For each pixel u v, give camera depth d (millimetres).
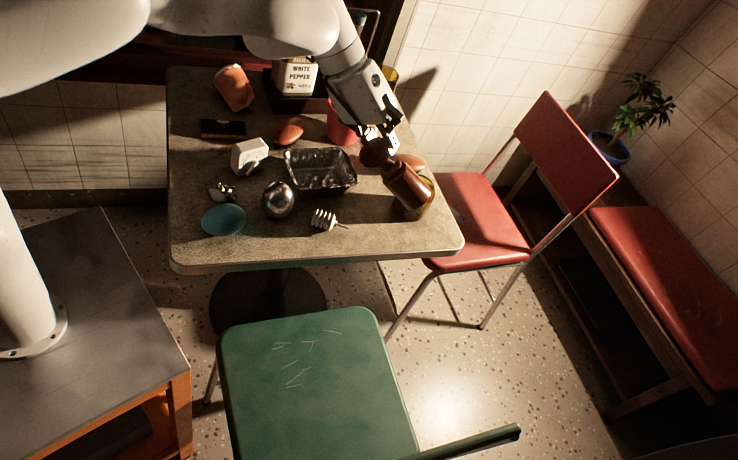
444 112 1749
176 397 870
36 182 1518
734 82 1598
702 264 1645
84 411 717
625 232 1640
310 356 1025
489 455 1485
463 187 1546
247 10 505
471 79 1654
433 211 1047
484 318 1737
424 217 1027
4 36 358
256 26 516
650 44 1738
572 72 1754
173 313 1505
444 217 1044
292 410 942
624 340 1778
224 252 831
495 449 1503
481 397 1609
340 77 705
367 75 705
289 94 1117
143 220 1697
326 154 1022
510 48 1588
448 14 1421
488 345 1754
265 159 963
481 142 1944
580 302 1828
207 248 827
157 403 1186
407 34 1367
